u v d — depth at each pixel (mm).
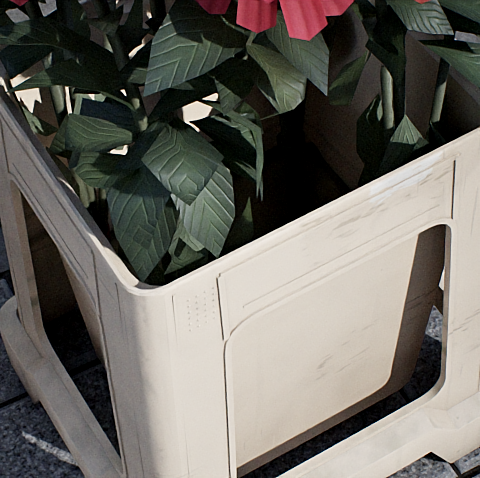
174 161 599
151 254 641
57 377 931
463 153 707
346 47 848
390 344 872
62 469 977
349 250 715
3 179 819
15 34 600
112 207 618
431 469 949
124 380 746
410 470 951
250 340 763
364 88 850
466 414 914
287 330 778
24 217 832
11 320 993
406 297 829
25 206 908
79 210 709
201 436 771
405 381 939
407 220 723
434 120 741
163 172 594
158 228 634
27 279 883
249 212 701
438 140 746
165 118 623
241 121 620
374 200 693
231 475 819
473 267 795
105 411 1003
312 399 874
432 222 735
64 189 719
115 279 669
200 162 599
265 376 810
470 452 954
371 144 787
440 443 909
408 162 715
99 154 628
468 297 818
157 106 625
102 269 685
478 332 857
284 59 582
